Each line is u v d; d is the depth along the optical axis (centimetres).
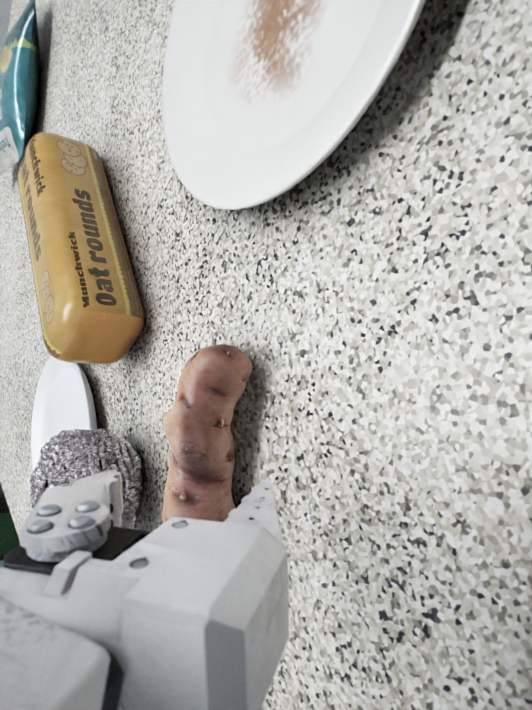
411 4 17.3
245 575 11.0
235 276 27.8
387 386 19.7
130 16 40.3
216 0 29.1
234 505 26.1
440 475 17.8
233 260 28.0
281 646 12.4
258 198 23.4
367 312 20.7
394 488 19.3
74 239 34.4
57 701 7.0
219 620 9.5
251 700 10.2
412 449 18.8
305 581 22.7
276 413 24.7
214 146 28.2
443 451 17.8
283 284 24.7
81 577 11.0
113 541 13.3
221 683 9.6
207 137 28.8
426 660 17.9
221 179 26.7
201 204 30.8
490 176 16.9
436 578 17.8
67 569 11.3
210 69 29.3
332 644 21.3
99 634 10.2
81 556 11.9
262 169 24.3
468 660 16.8
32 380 56.8
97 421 41.9
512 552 15.8
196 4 29.7
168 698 9.8
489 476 16.5
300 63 23.4
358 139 21.4
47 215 35.3
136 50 39.1
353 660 20.4
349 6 21.1
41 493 32.4
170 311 33.2
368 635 19.9
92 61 46.5
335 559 21.4
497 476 16.3
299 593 23.0
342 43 21.3
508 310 16.2
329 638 21.5
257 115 25.7
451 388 17.7
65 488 15.2
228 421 25.3
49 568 12.0
